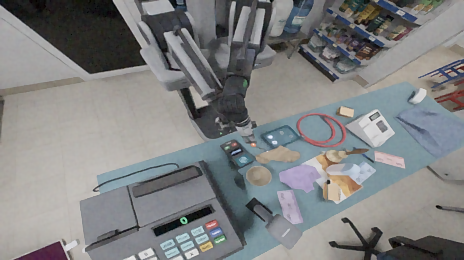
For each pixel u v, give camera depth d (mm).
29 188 1245
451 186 1554
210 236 355
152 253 321
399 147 695
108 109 1657
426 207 1432
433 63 2603
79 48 1458
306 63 2321
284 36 1894
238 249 396
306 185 566
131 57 1731
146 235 326
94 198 344
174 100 1787
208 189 373
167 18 396
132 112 1664
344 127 724
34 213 1169
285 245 331
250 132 438
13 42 1243
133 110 1677
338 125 727
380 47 1651
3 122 1492
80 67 1633
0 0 1019
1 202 1185
